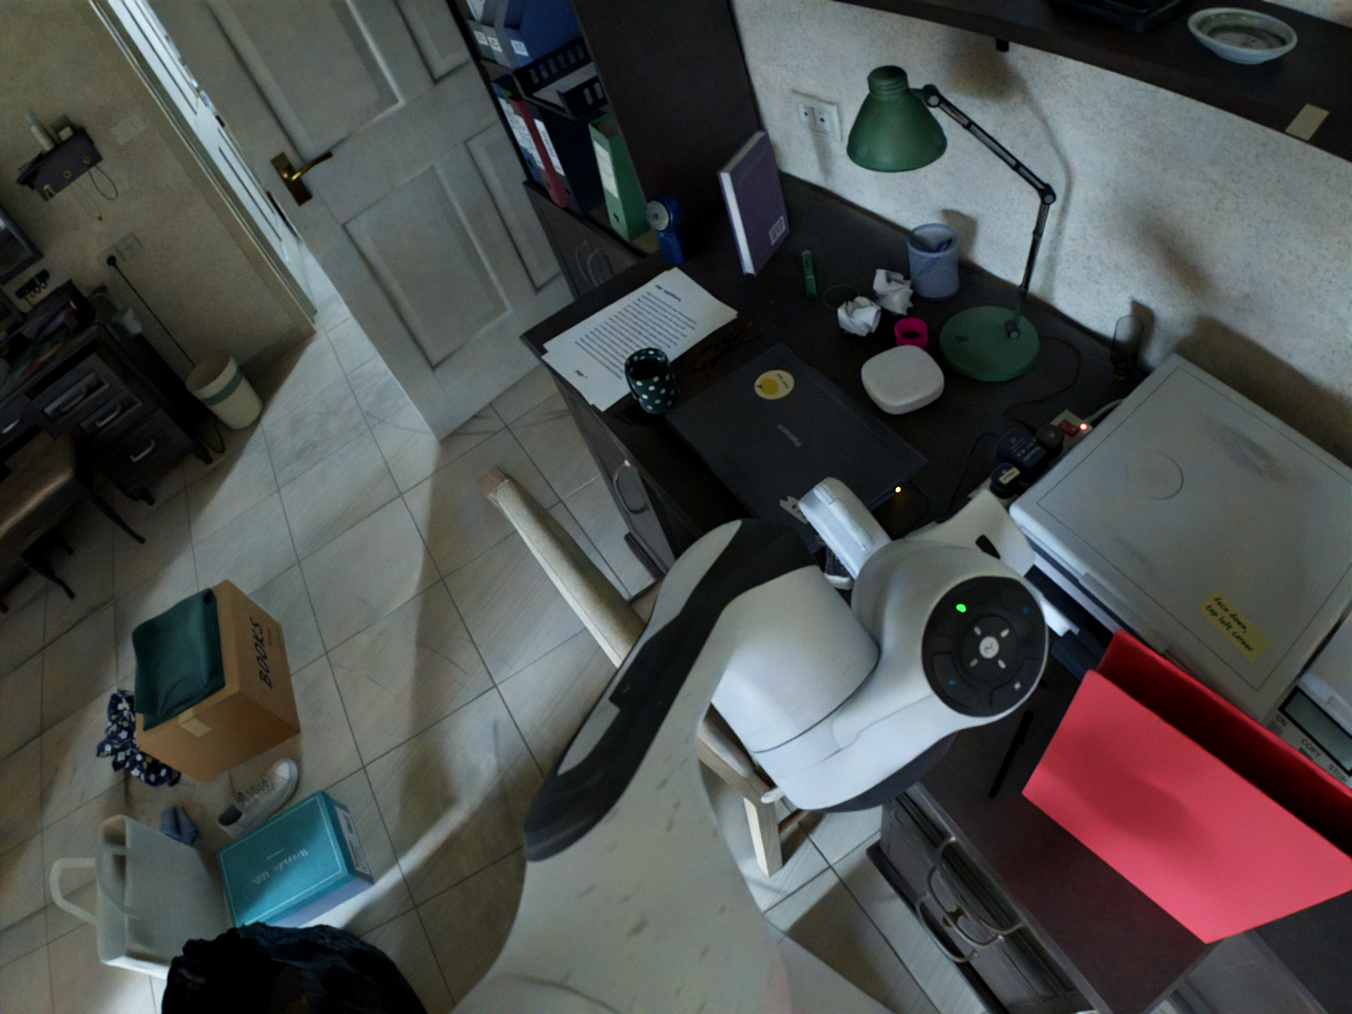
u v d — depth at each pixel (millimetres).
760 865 1346
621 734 289
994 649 328
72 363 2757
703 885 240
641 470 1161
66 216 2630
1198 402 690
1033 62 817
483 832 1626
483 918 1489
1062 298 1021
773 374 1146
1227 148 628
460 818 1668
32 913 1856
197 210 2860
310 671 2119
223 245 2988
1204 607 564
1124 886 562
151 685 1885
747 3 1283
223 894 1723
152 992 1583
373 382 2945
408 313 2272
